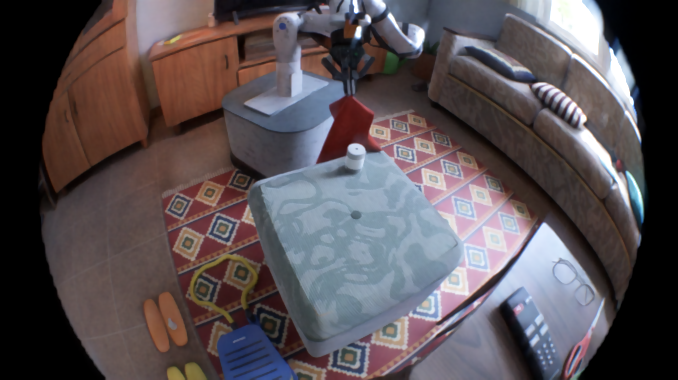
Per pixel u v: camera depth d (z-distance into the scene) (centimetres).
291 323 69.8
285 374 49.3
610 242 71.7
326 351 56.7
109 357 41.1
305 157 92.9
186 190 100.0
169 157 113.9
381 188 59.8
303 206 54.5
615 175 71.5
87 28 49.5
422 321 72.6
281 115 88.8
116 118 89.2
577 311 22.9
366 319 42.7
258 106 90.5
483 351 21.7
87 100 68.9
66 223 72.5
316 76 114.2
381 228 52.3
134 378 41.2
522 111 109.1
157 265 75.2
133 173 104.0
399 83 190.6
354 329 47.1
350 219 53.5
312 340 42.2
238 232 89.6
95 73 64.6
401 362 63.1
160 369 49.2
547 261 30.0
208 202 97.1
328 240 49.5
